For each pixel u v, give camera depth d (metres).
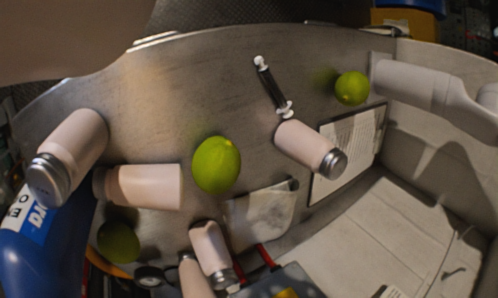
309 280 0.247
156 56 0.153
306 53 0.237
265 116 0.248
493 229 0.137
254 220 0.321
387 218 0.383
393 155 0.501
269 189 0.305
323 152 0.201
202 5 0.798
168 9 0.724
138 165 0.170
